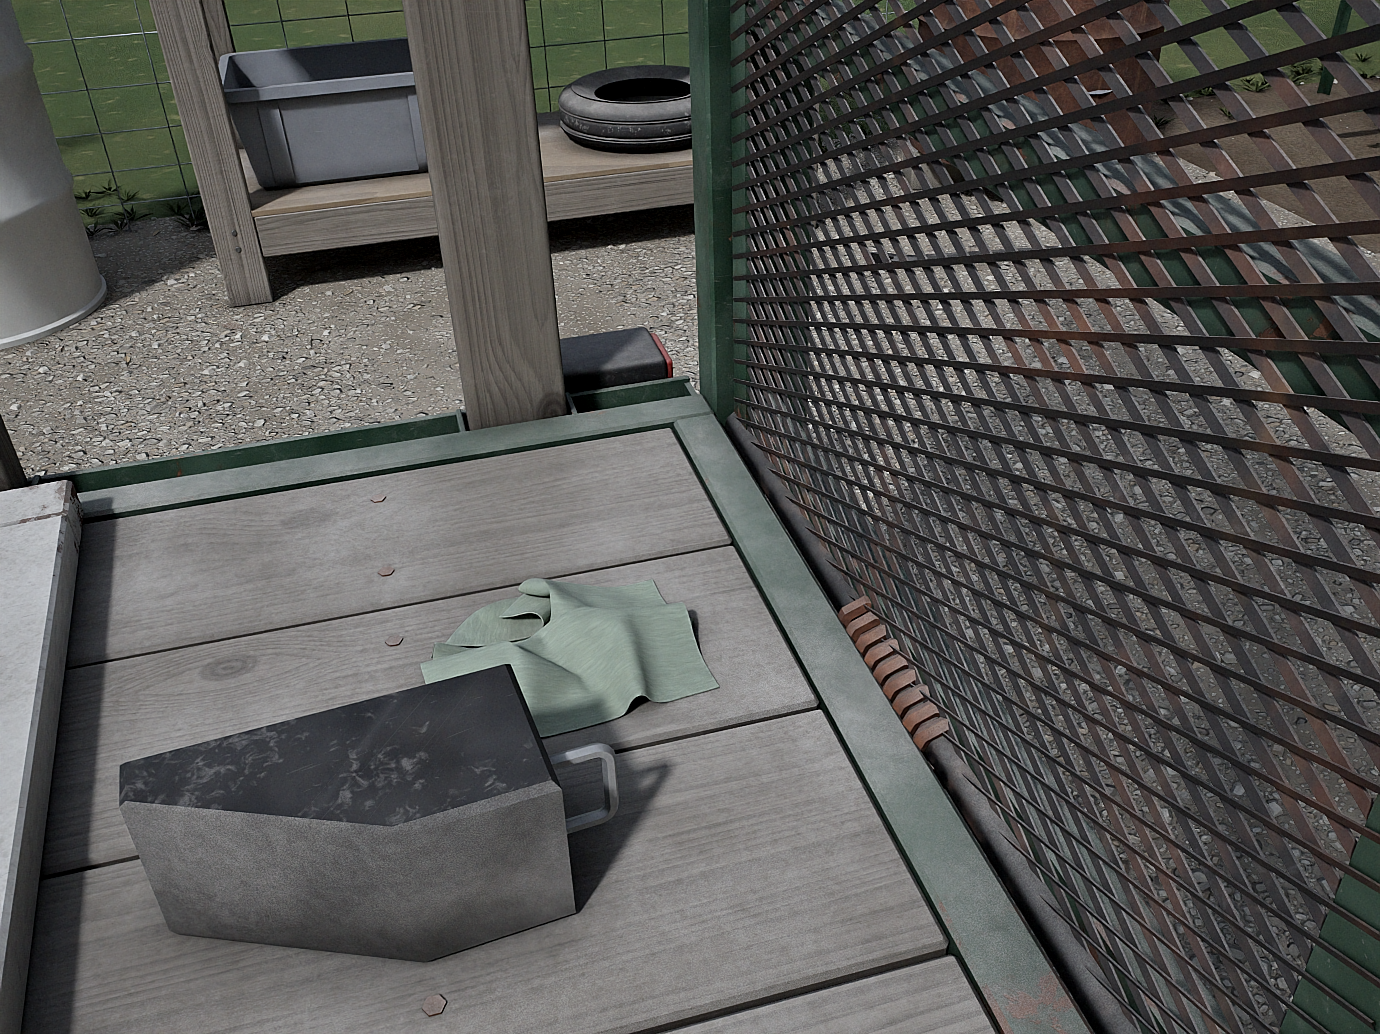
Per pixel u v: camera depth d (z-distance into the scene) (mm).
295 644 830
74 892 658
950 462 648
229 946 626
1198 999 507
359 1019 588
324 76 2728
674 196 2681
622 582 877
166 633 844
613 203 2652
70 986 609
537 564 899
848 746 730
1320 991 426
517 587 876
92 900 653
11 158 2311
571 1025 582
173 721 770
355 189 2551
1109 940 571
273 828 566
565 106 2719
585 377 1128
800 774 714
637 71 2895
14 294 2392
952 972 599
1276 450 398
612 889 648
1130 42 439
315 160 2539
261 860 582
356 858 569
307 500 983
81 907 649
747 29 852
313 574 897
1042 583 576
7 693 738
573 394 1127
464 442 1043
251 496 997
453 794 573
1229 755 450
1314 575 396
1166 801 499
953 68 565
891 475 738
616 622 793
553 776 585
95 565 916
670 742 739
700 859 663
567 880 616
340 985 604
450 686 637
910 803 686
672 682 783
